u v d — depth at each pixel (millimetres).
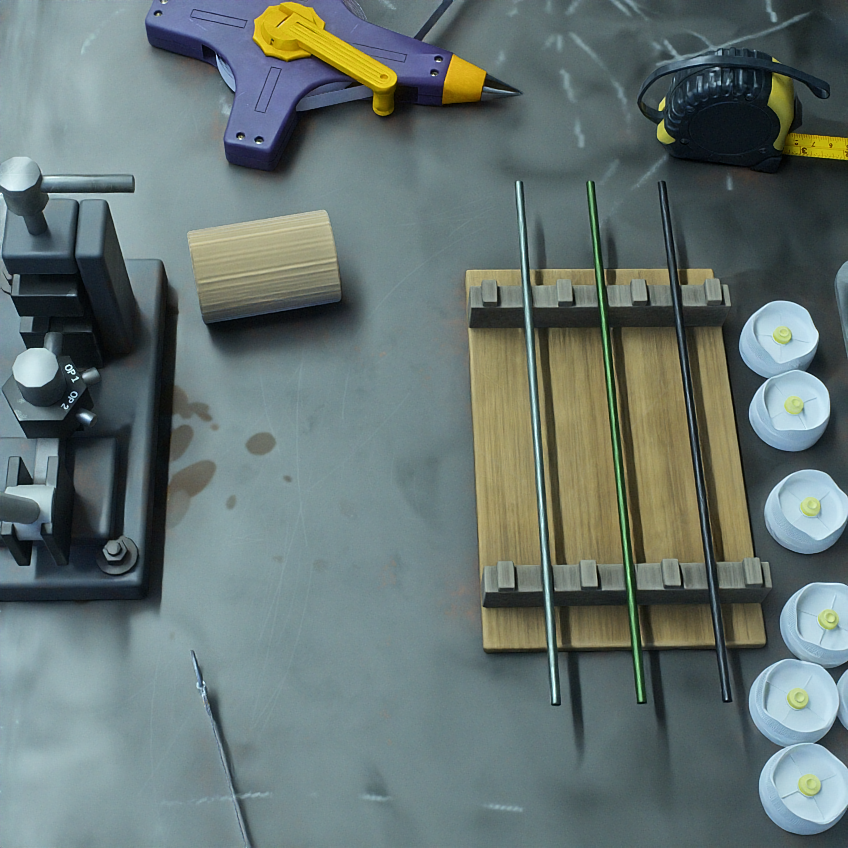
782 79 795
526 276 763
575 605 706
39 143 835
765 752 685
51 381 663
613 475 741
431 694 693
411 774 675
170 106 850
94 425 728
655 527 728
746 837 667
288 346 778
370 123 849
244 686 691
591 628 702
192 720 683
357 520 733
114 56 866
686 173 841
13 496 607
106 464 703
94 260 667
